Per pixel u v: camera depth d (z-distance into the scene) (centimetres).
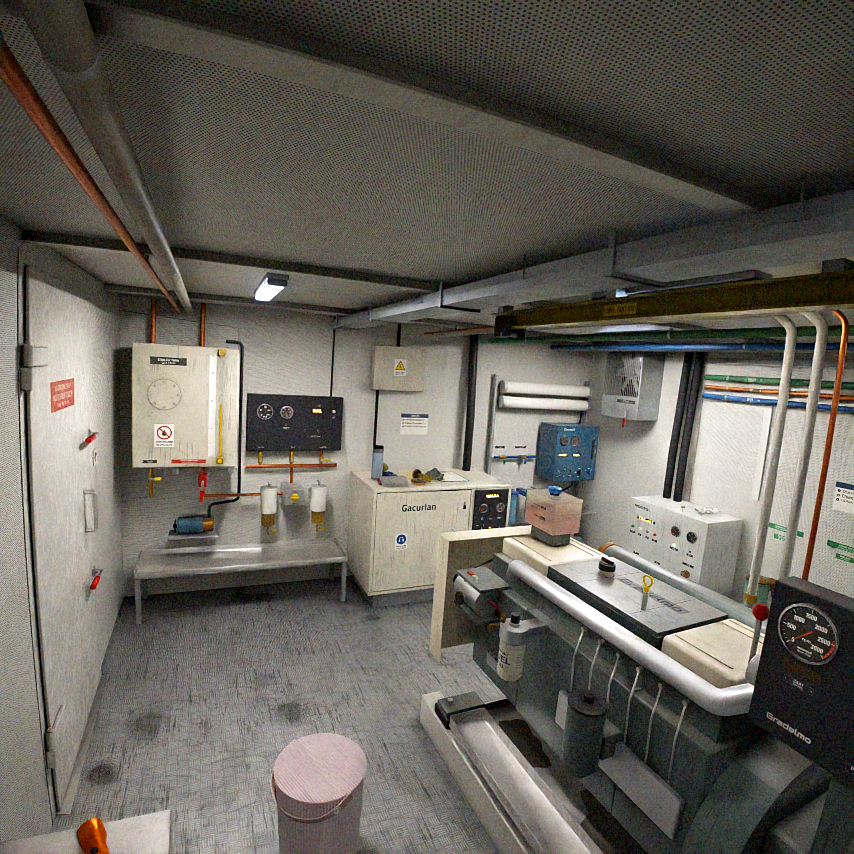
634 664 148.3
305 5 44.9
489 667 216.8
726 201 76.8
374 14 45.8
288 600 349.8
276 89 60.5
